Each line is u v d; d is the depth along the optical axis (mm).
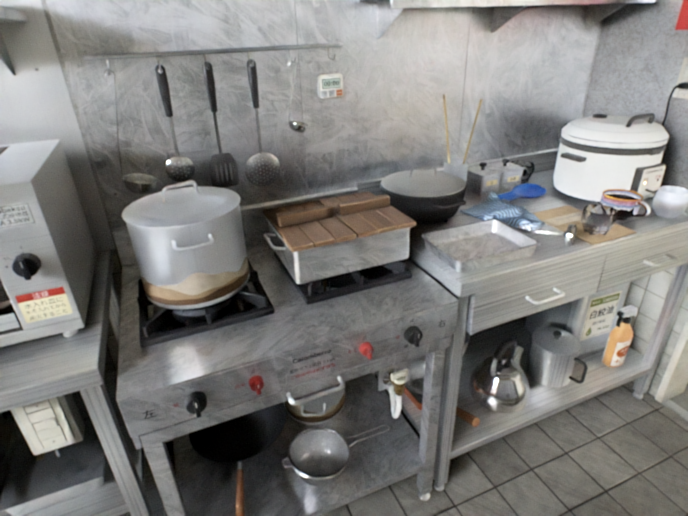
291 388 948
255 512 1194
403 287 1102
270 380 915
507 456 1520
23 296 807
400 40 1333
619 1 1354
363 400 1540
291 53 1226
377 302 1046
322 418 1439
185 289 937
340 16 1236
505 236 1218
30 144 999
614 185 1359
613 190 1346
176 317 1039
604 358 1656
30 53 1007
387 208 1173
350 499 1230
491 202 1457
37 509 980
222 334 956
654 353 1620
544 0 1250
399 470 1292
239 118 1243
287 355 905
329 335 939
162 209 920
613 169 1341
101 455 1052
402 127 1458
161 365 873
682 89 1411
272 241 1200
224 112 1221
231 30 1145
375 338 985
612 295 1618
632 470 1456
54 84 1048
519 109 1617
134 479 972
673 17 1399
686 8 1288
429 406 1198
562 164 1465
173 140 1145
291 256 1029
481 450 1545
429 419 1220
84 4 1006
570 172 1433
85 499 1005
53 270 809
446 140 1510
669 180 1512
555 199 1484
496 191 1552
